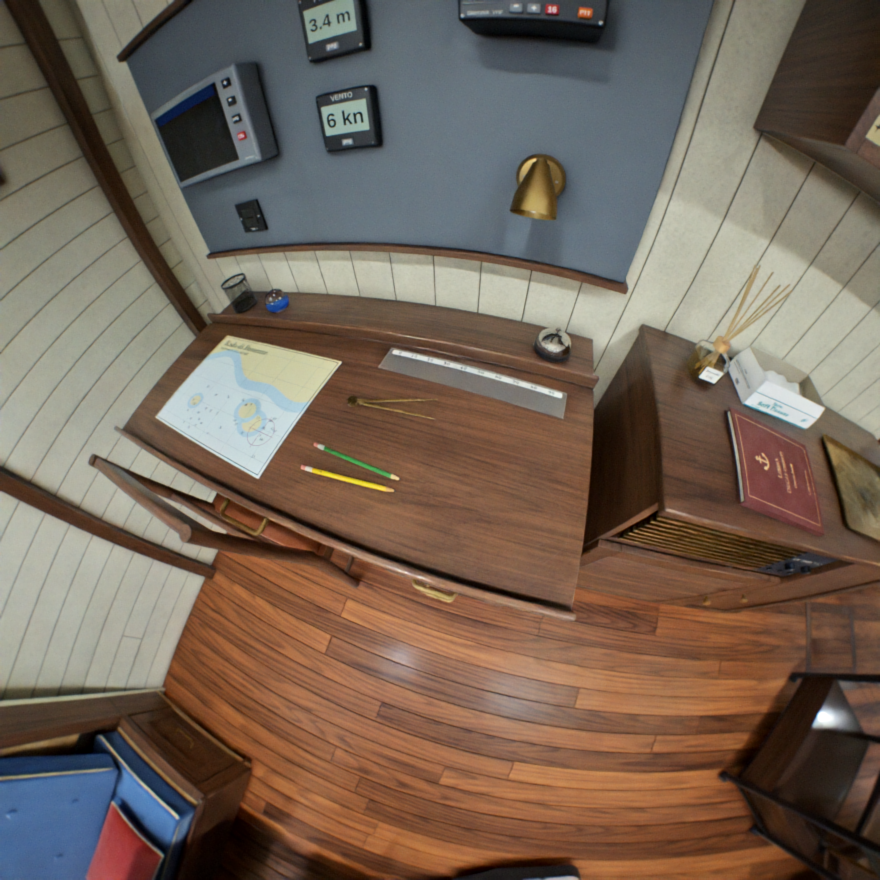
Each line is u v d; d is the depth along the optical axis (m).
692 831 0.424
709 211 0.316
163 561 0.889
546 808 0.618
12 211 0.215
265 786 0.658
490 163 0.371
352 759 0.758
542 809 0.617
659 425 0.423
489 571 0.402
